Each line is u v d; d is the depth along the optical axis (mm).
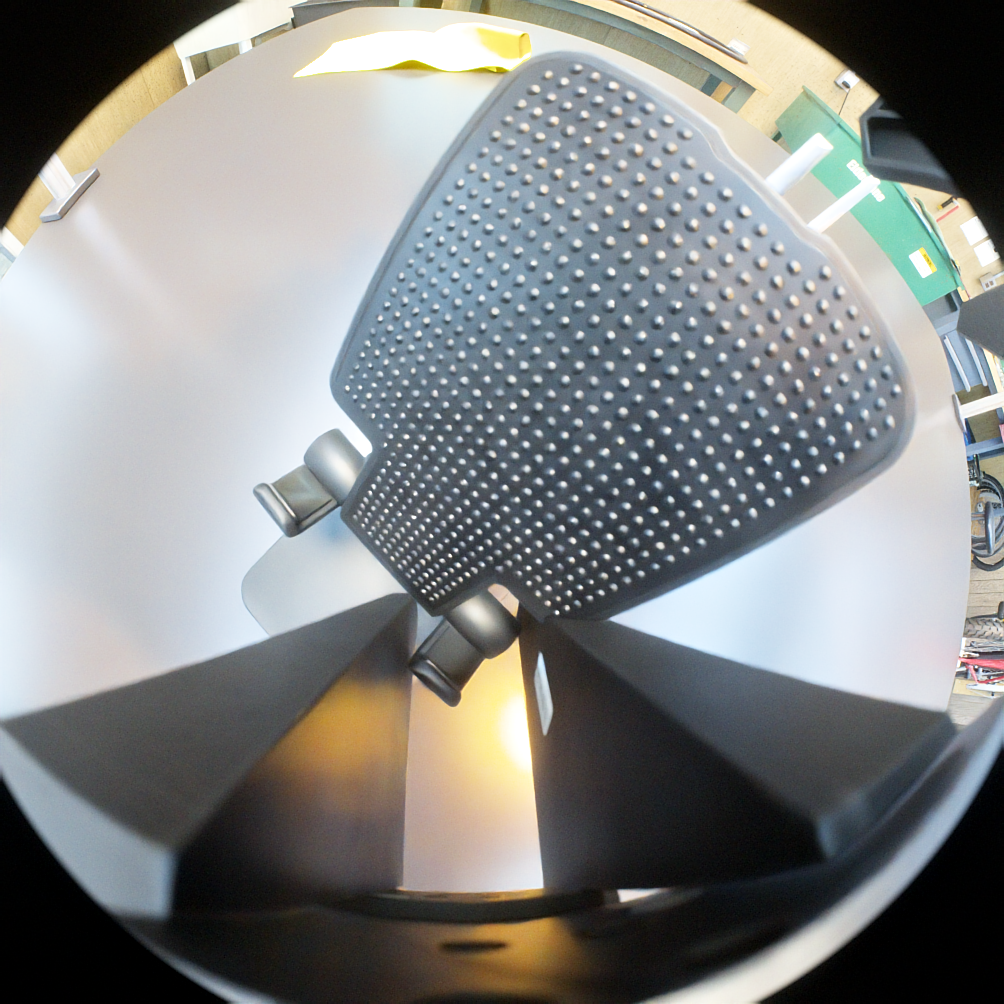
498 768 134
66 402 110
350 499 85
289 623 121
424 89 178
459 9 635
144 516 119
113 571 112
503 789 133
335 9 430
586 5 346
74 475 110
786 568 173
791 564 174
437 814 127
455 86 184
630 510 51
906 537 217
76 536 108
